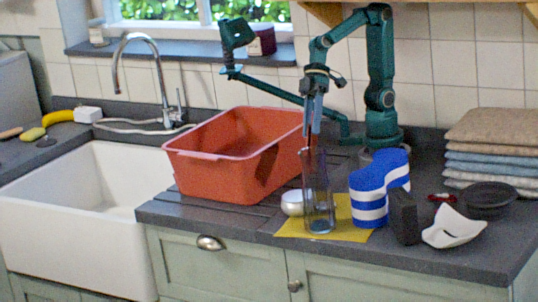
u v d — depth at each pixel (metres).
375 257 2.150
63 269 2.828
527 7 2.181
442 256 2.075
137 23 3.438
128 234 2.593
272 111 2.738
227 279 2.487
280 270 2.355
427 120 2.665
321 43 2.356
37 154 3.096
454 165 2.364
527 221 2.179
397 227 2.168
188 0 6.061
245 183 2.433
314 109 2.336
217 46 3.114
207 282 2.535
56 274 2.858
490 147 2.287
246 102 3.013
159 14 6.303
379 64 2.479
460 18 2.491
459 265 2.030
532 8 2.209
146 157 3.138
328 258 2.251
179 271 2.582
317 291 2.322
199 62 3.060
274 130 2.751
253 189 2.449
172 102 3.195
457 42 2.522
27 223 2.837
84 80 3.400
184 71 3.110
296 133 2.561
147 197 3.207
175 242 2.546
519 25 2.407
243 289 2.467
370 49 2.492
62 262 2.817
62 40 3.383
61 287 2.909
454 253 2.080
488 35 2.465
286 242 2.286
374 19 2.417
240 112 2.805
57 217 2.742
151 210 2.531
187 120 3.173
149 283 2.647
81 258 2.756
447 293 2.094
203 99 3.110
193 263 2.538
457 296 2.082
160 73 3.069
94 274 2.752
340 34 2.357
